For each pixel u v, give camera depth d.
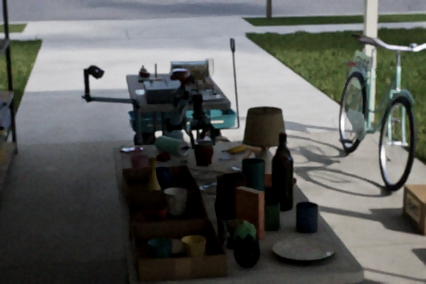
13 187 6.497
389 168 6.877
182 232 3.189
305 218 3.251
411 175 6.684
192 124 4.139
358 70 7.204
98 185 6.522
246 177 3.463
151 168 3.620
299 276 2.889
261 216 3.183
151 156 4.362
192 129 4.142
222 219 3.092
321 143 7.666
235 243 2.930
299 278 2.889
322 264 2.975
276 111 3.908
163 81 5.855
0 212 5.940
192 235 2.971
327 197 6.180
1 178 6.362
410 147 5.939
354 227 5.574
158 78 6.428
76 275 4.868
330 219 5.727
